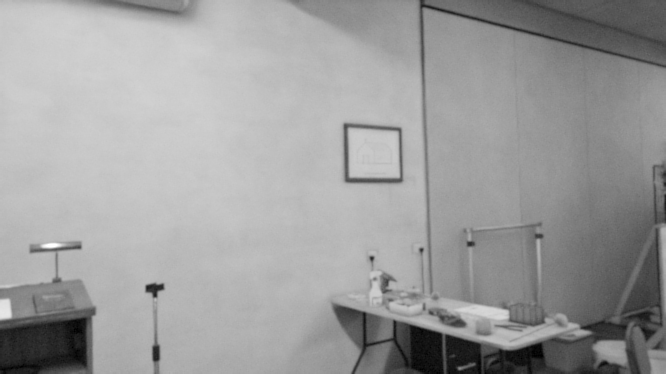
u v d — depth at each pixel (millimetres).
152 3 2926
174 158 3022
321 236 3587
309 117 3566
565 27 5321
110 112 2831
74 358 2236
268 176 3368
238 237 3233
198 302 3073
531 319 2668
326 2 3682
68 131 2711
